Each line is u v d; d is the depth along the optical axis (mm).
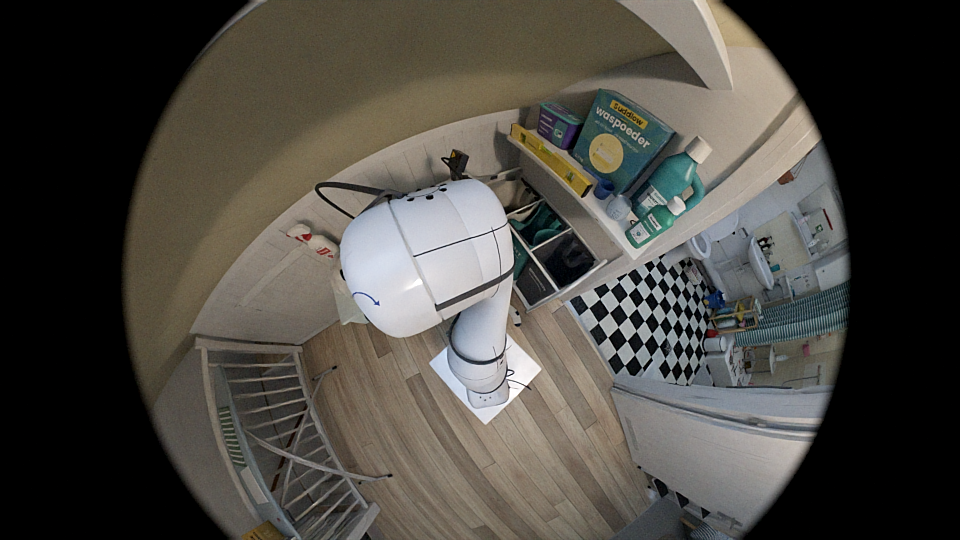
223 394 275
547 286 832
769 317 569
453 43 145
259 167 158
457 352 196
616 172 414
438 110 396
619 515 647
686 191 311
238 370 808
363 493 778
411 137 525
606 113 327
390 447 971
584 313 1327
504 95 425
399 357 1217
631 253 397
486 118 596
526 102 546
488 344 179
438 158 681
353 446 942
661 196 335
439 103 352
